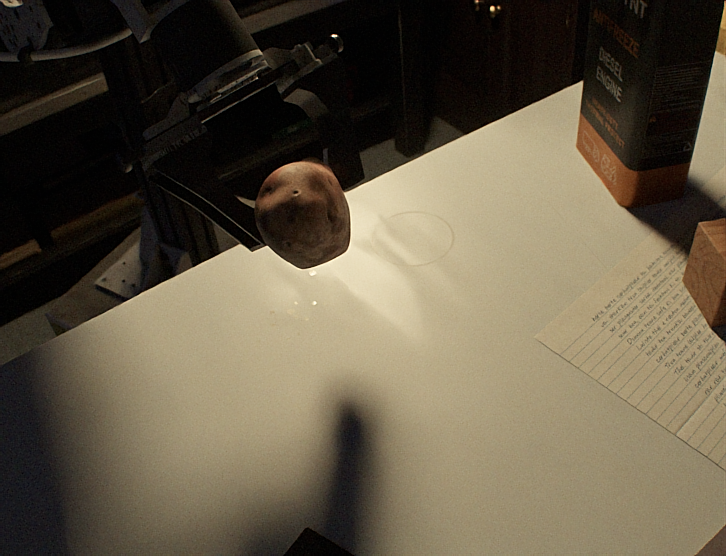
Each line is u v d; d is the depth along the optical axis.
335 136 0.480
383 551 0.403
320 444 0.460
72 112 1.458
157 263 1.062
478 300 0.539
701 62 0.510
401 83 1.946
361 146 2.174
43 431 0.485
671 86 0.520
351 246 0.595
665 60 0.504
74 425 0.487
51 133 1.456
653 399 0.458
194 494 0.441
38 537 0.424
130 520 0.430
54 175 1.941
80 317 1.067
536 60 1.749
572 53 1.631
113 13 0.486
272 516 0.426
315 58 0.479
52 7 0.520
